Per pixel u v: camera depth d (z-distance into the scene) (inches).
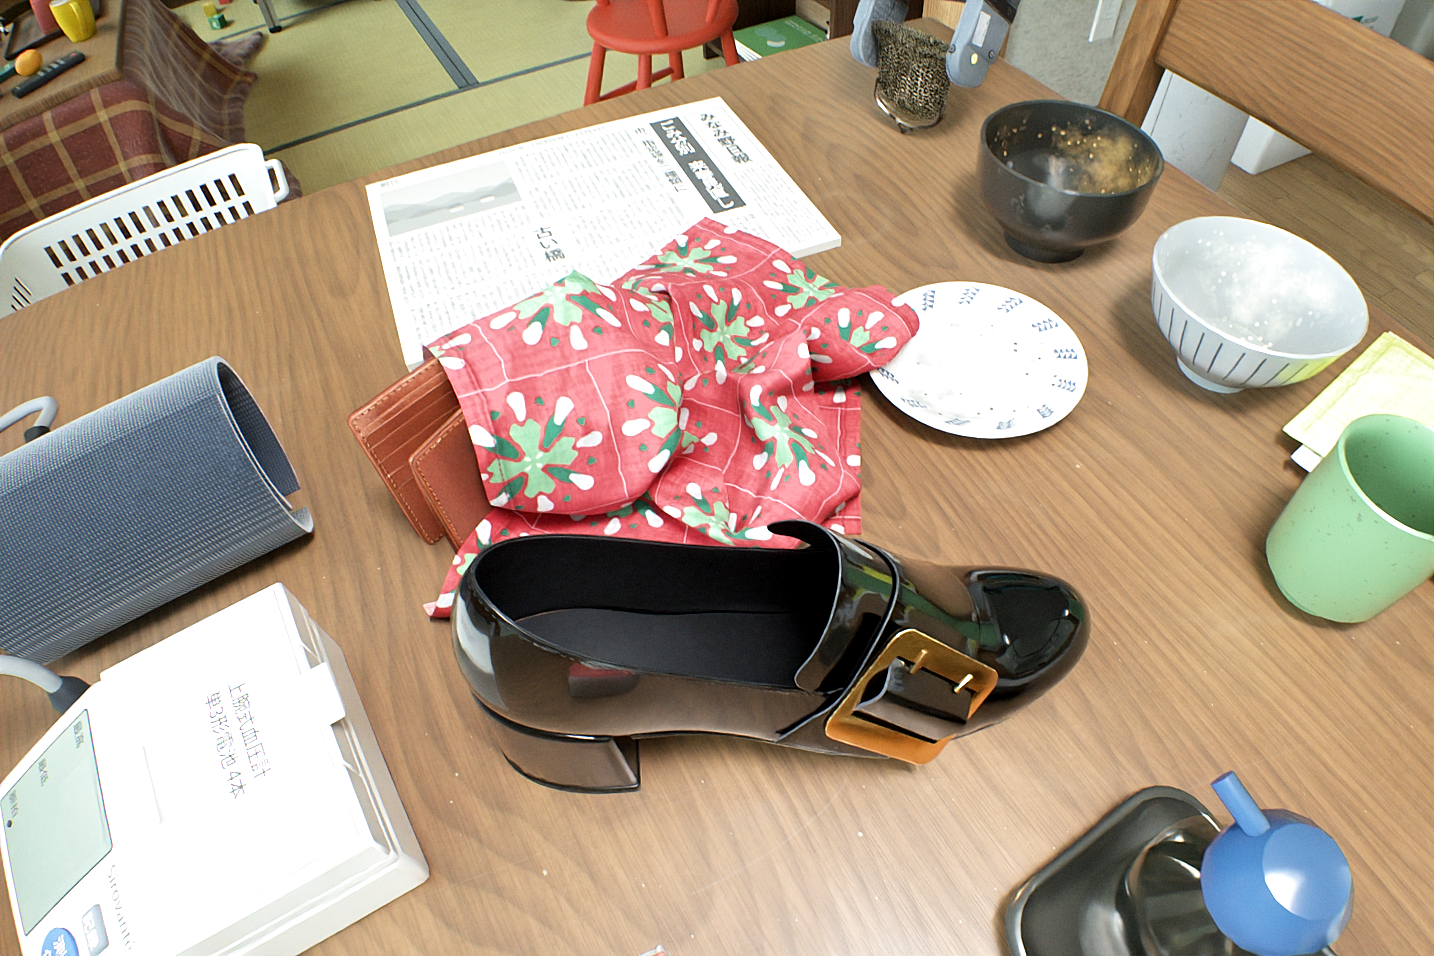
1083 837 11.26
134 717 10.28
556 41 87.57
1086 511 15.35
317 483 15.66
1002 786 12.24
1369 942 10.69
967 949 10.86
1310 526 12.72
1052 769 12.39
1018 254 20.07
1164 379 17.49
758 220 20.39
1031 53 65.62
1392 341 17.66
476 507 13.44
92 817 9.68
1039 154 20.51
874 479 15.78
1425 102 18.23
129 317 18.80
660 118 23.46
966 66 20.26
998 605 12.41
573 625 11.02
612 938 10.93
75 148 56.37
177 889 8.97
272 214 21.28
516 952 10.78
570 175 21.64
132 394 12.77
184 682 10.62
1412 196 19.39
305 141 75.61
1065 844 11.71
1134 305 18.96
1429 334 59.59
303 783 9.85
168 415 11.96
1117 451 16.24
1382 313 19.04
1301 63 20.45
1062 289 19.27
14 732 12.34
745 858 11.61
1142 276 19.63
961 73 20.27
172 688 10.56
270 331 18.37
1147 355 17.93
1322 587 12.92
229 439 12.23
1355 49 19.13
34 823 10.05
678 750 12.56
